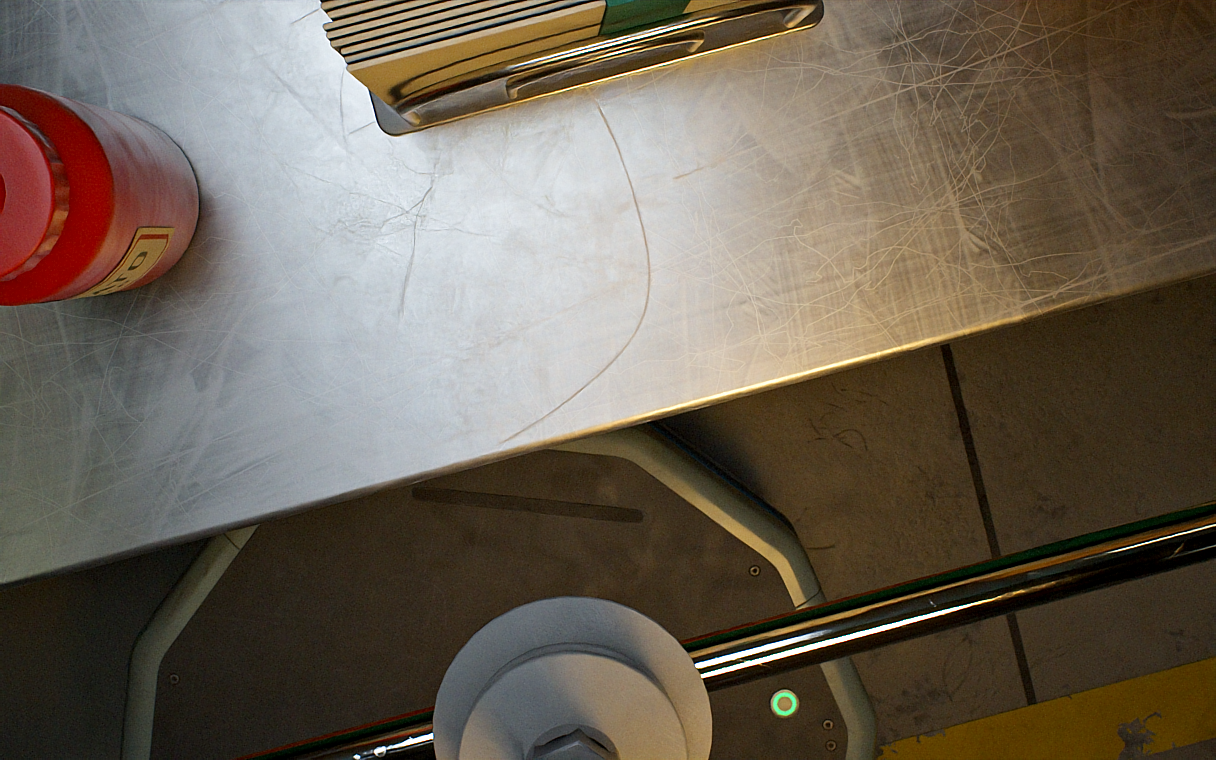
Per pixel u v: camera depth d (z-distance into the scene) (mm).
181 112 580
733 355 593
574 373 592
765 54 585
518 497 1268
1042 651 1550
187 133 581
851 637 654
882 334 594
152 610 1521
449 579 1273
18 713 1525
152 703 1275
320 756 653
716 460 1526
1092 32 588
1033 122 590
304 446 591
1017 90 589
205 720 1276
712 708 1288
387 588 1272
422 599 1274
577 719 270
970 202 592
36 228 431
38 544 591
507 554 1273
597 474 1270
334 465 592
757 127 587
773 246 591
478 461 594
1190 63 590
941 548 1539
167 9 577
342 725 1280
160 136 560
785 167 588
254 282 586
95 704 1527
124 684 1526
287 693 1276
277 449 591
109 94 579
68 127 455
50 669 1523
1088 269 595
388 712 1280
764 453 1527
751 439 1525
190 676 1273
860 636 654
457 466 594
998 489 1536
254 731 1278
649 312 591
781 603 1282
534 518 1271
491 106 580
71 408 588
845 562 1537
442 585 1273
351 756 652
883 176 590
